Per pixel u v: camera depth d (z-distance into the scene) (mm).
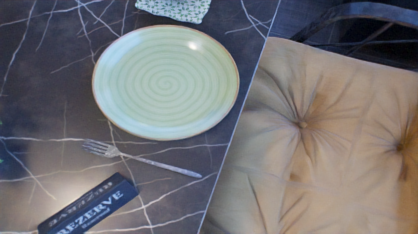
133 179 861
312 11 1778
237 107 903
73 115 889
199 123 876
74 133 880
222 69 907
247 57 930
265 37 943
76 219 800
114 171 864
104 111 867
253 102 1199
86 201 811
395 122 1184
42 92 899
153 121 882
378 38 1588
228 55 903
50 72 910
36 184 854
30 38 928
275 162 1130
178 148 879
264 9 959
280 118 1214
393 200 1132
